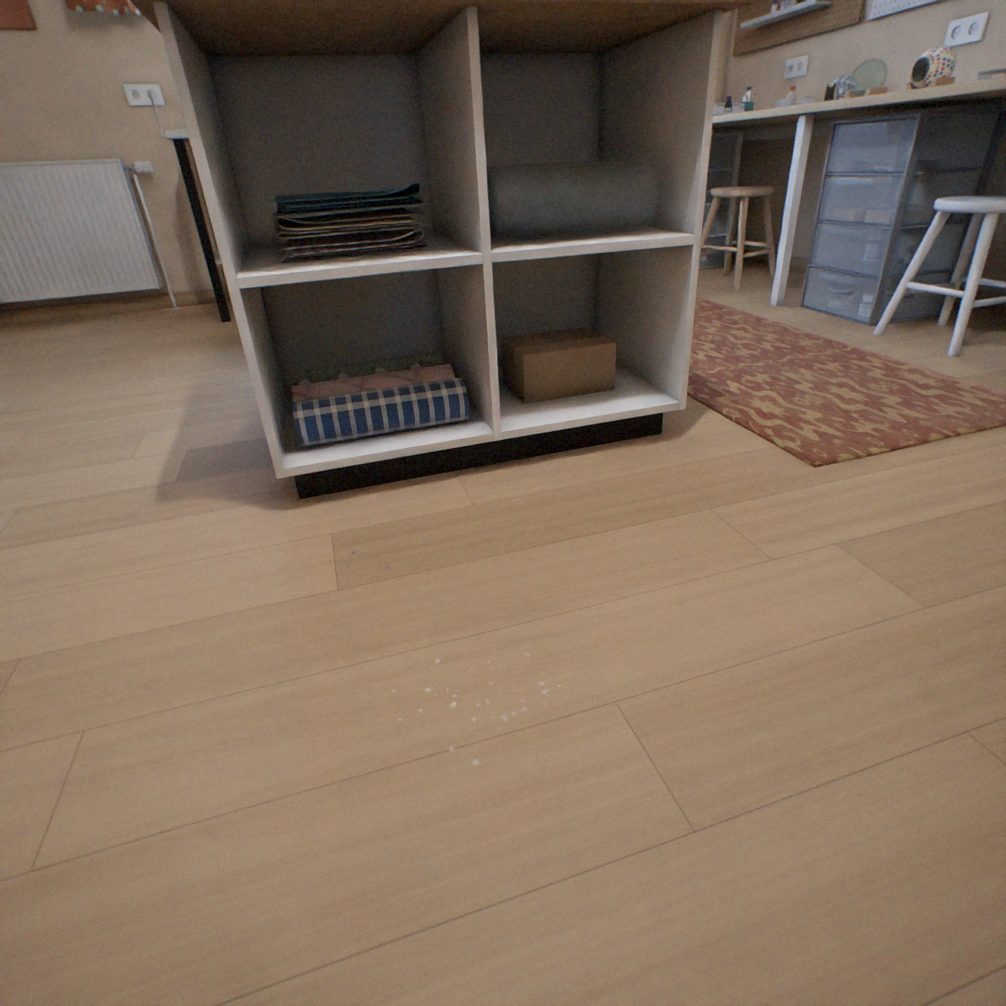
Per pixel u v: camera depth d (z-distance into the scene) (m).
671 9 1.065
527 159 1.538
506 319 1.715
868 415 1.569
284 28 1.054
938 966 0.525
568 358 1.460
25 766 0.750
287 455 1.284
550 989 0.523
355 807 0.682
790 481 1.291
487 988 0.526
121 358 2.442
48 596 1.056
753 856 0.613
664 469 1.365
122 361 2.400
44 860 0.645
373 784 0.706
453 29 1.057
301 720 0.793
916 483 1.258
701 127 1.175
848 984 0.517
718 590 0.986
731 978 0.524
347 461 1.264
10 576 1.116
